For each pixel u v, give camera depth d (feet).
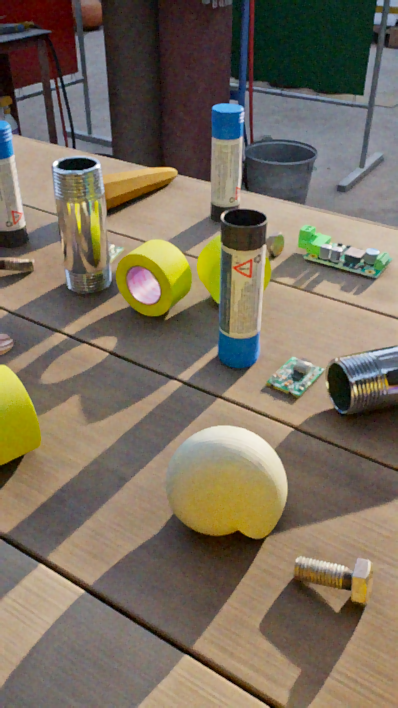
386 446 1.161
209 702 0.798
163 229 1.881
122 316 1.503
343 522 1.022
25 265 1.648
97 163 1.458
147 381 1.307
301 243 1.740
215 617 0.889
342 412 1.208
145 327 1.466
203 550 0.977
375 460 1.138
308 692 0.809
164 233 1.860
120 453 1.142
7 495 1.063
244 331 1.291
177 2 7.492
